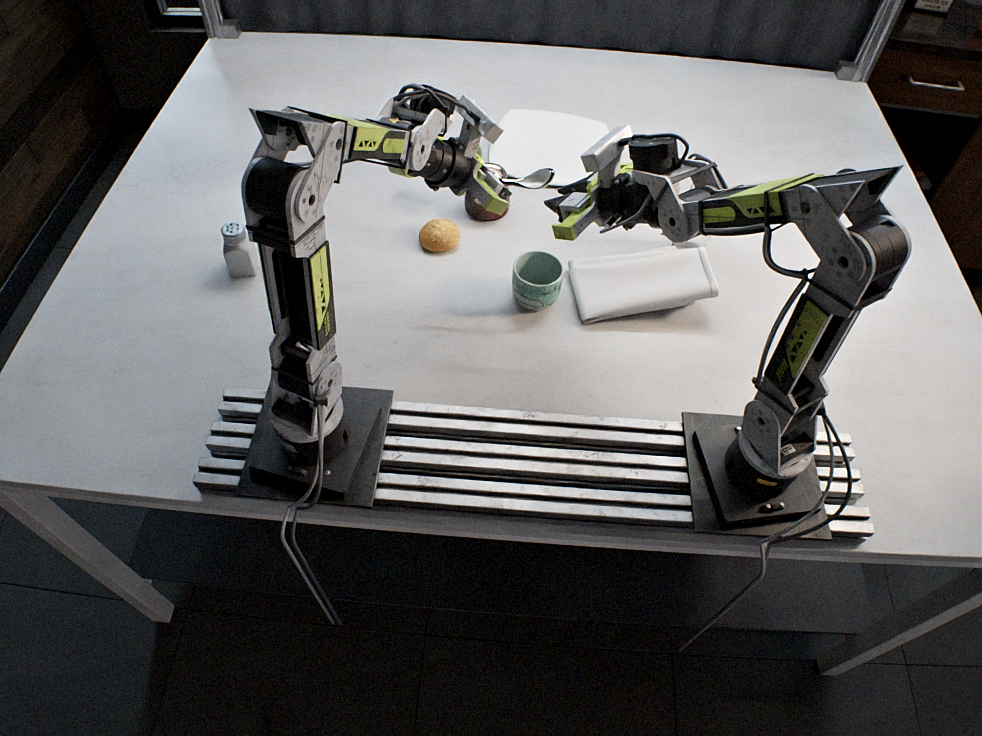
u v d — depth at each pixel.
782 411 0.782
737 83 1.605
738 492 0.891
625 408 1.038
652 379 1.072
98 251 1.208
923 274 1.236
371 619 1.639
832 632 1.419
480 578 1.475
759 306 1.172
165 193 1.307
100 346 1.079
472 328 1.123
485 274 1.197
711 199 0.757
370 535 1.525
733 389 1.065
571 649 1.611
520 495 0.909
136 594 1.427
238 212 1.278
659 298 1.108
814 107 1.558
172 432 0.989
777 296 1.188
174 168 1.354
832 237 0.617
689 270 1.128
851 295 0.628
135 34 2.444
